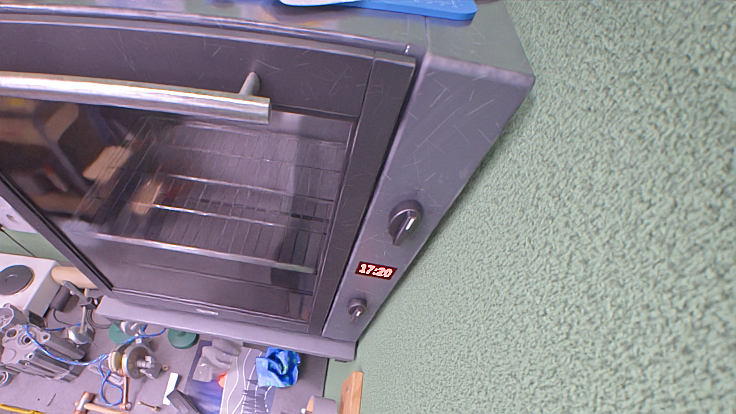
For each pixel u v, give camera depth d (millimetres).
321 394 807
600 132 103
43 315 847
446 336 199
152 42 138
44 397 771
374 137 165
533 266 129
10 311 686
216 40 134
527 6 159
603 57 105
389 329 331
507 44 137
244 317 439
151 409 771
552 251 119
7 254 854
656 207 81
